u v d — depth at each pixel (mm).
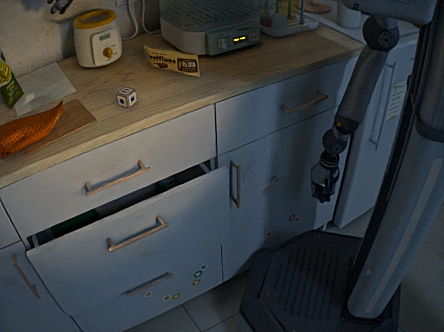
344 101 1028
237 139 1017
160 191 1256
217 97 899
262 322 1109
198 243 1069
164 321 1339
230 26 1022
